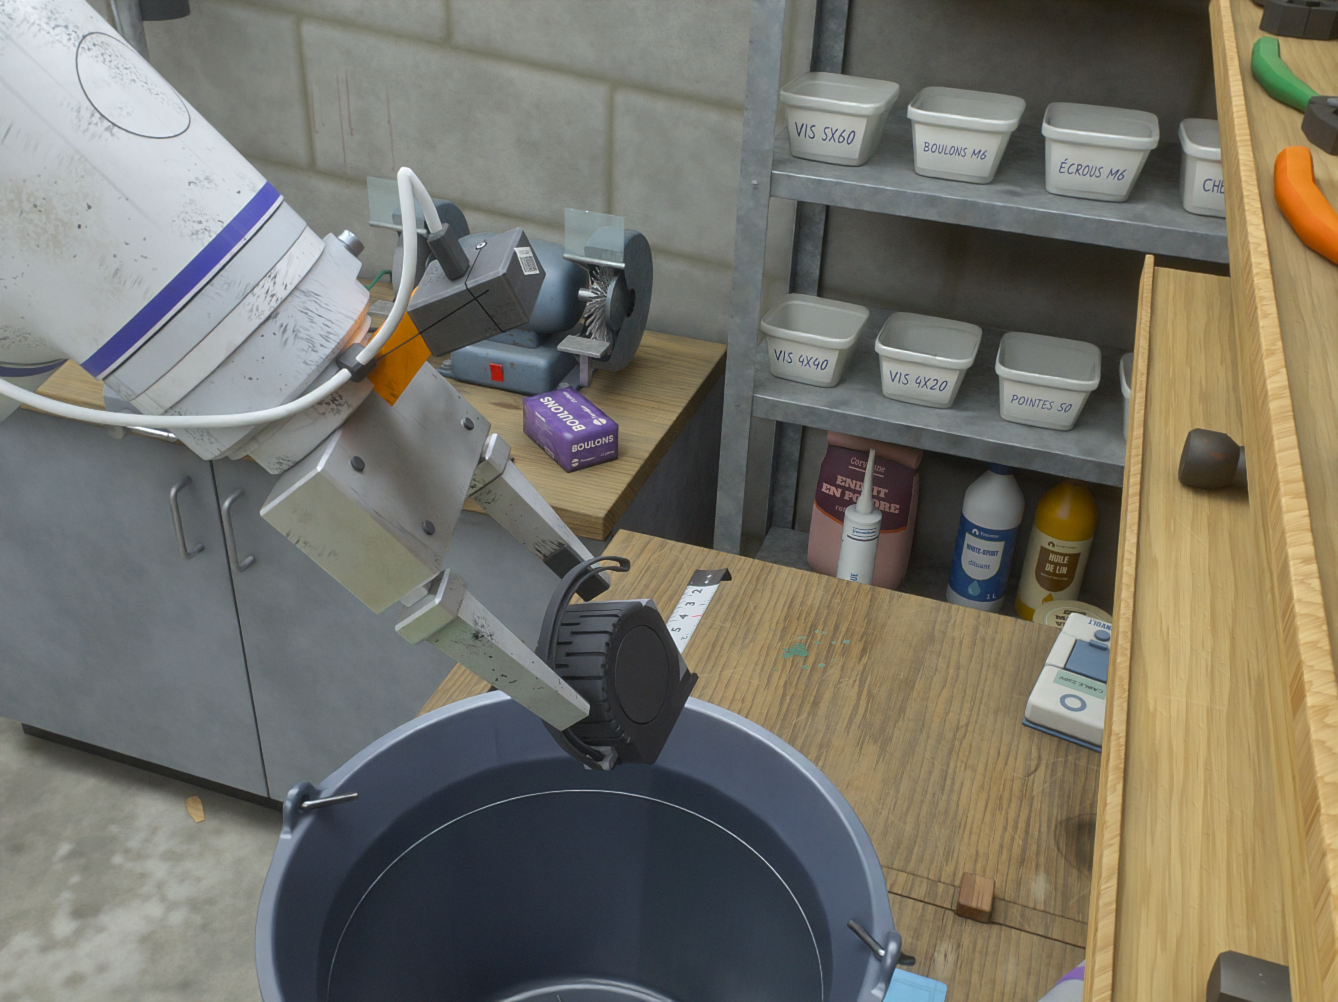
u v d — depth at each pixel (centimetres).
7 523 191.3
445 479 53.3
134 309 44.7
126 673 199.9
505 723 76.4
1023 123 164.5
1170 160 151.8
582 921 83.8
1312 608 24.9
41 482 184.2
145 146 44.2
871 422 153.9
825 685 114.0
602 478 158.3
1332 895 18.8
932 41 163.2
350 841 69.8
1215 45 75.3
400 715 183.6
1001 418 154.5
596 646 56.8
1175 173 147.5
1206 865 46.7
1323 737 21.7
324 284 48.3
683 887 80.5
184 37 199.2
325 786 69.5
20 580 197.0
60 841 209.2
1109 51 157.0
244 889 202.3
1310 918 19.6
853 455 184.4
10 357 48.2
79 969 188.8
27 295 44.9
